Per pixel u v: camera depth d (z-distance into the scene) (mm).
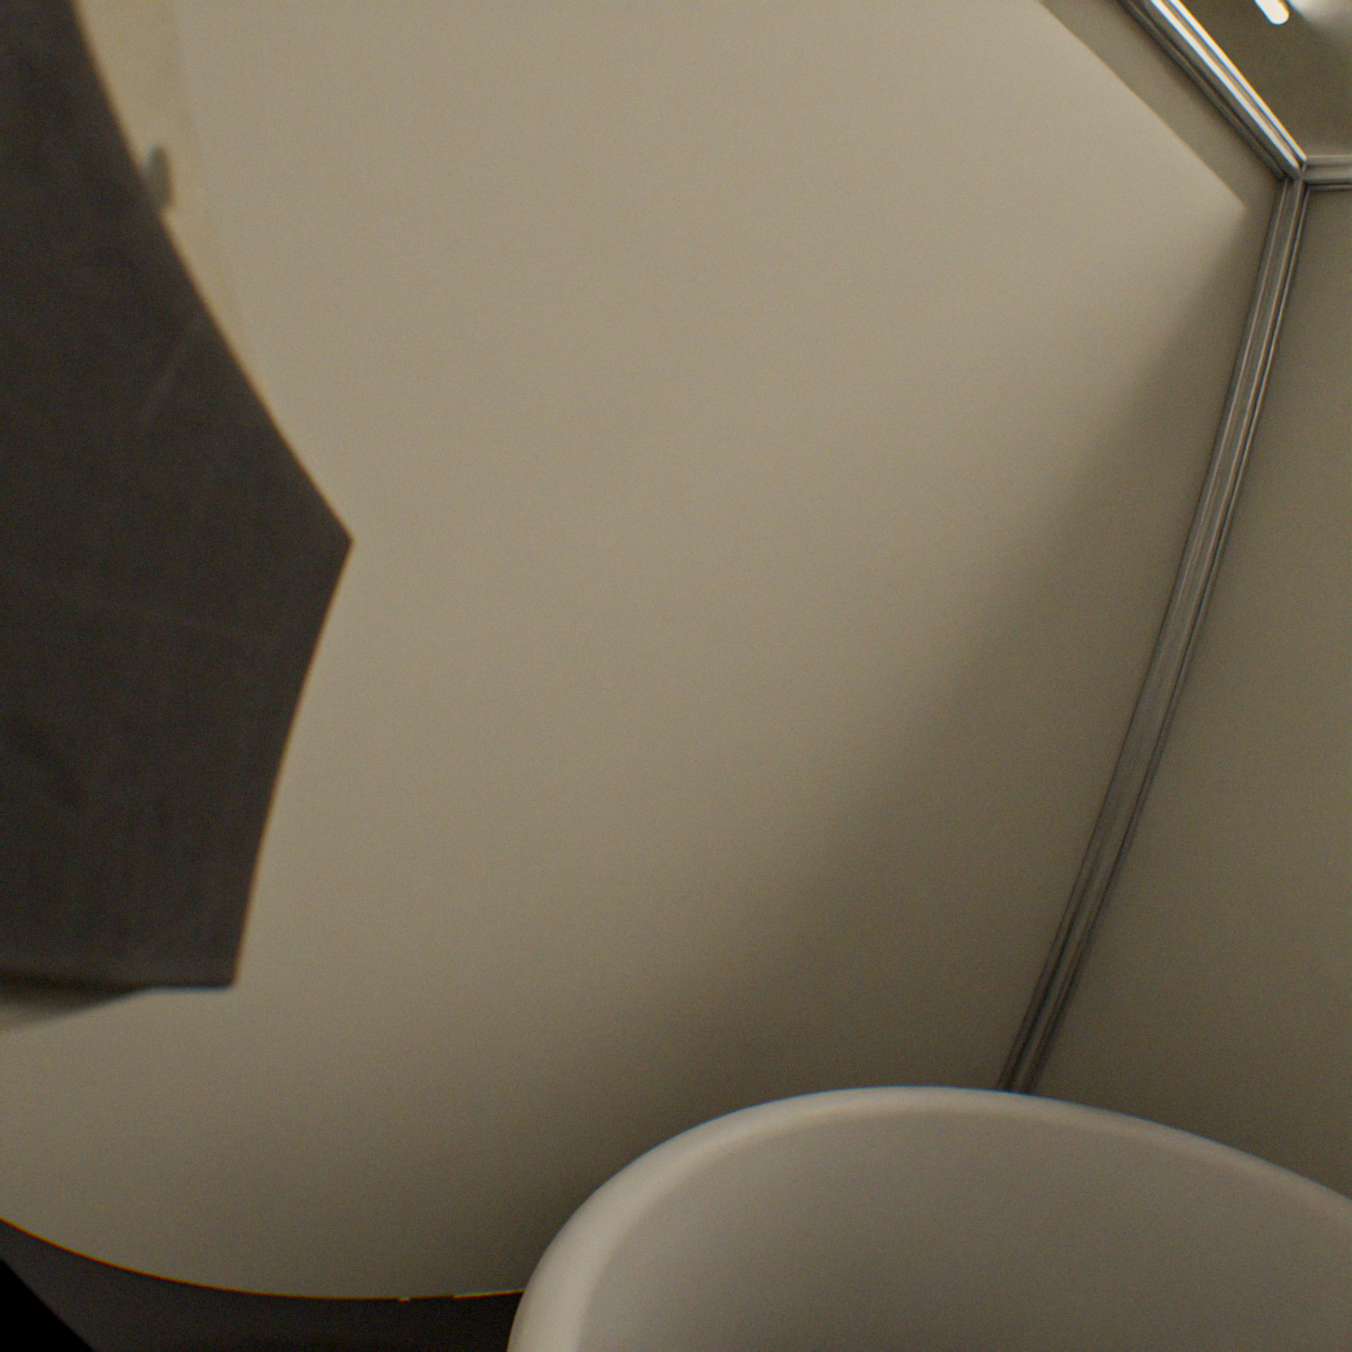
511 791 284
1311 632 524
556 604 296
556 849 297
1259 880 482
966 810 460
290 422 228
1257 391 596
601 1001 309
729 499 346
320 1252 193
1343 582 521
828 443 377
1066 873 534
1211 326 583
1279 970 449
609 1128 308
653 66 305
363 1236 211
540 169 280
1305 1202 222
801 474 369
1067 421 487
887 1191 236
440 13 248
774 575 363
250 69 207
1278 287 606
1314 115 4777
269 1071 202
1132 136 506
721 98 326
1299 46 4203
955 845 456
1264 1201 229
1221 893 494
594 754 309
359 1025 233
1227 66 538
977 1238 241
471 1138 259
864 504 394
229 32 200
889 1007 431
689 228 323
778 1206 210
